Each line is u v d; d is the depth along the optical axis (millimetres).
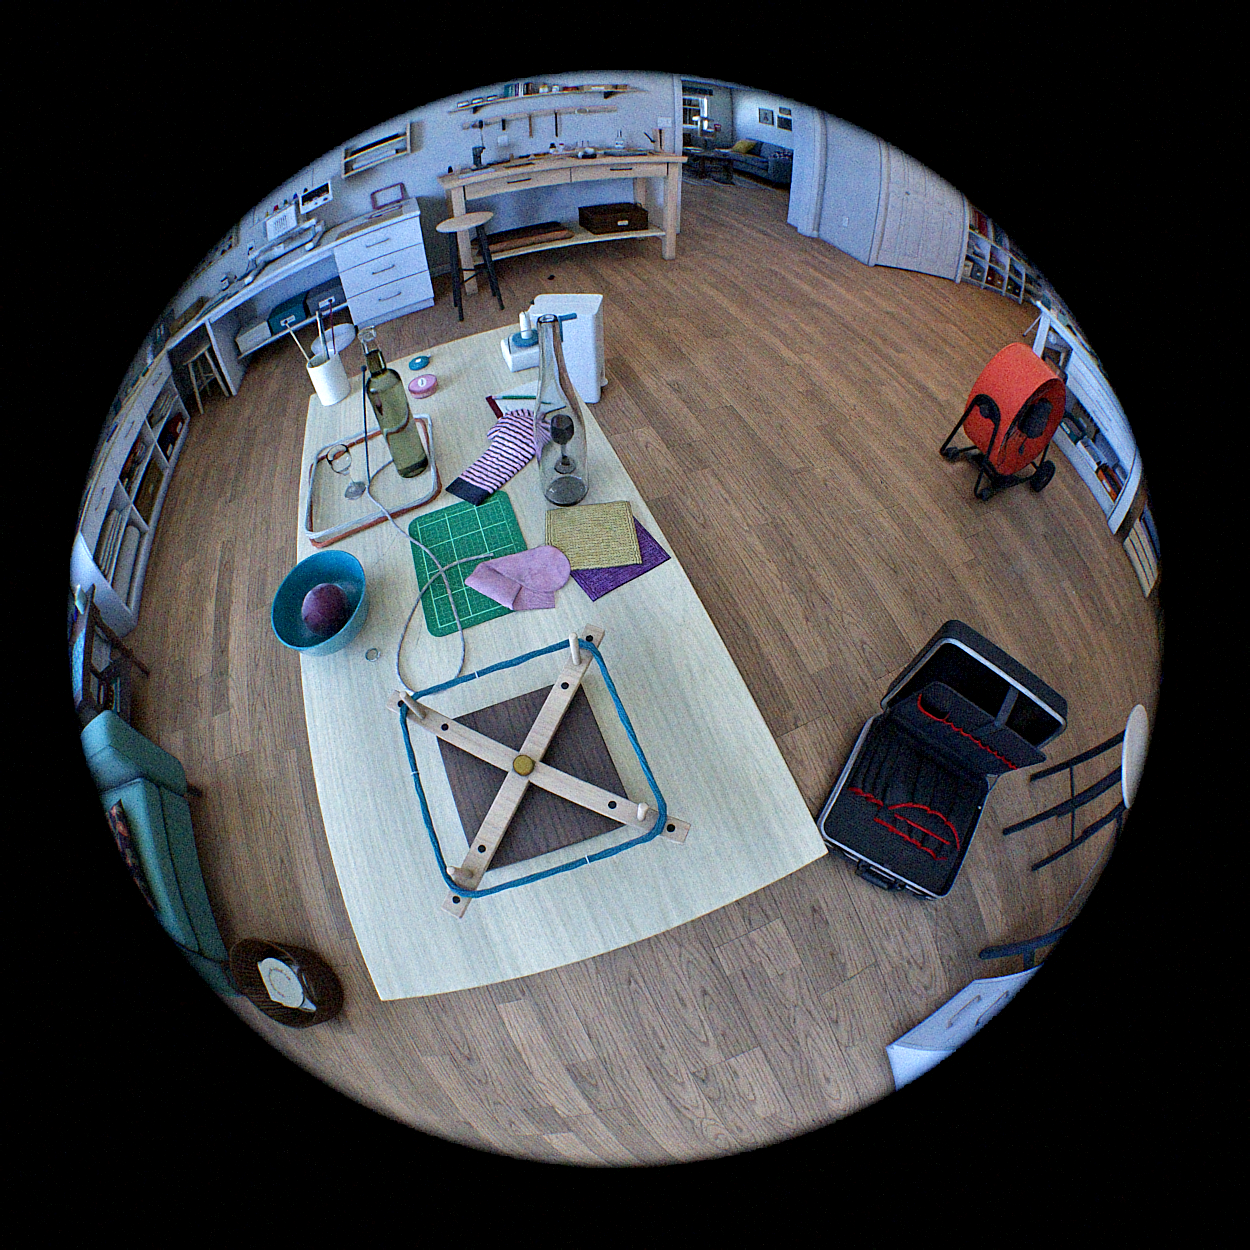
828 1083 838
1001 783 1278
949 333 2764
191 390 2653
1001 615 1588
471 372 1064
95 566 1185
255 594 1671
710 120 5051
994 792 1267
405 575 787
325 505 874
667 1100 872
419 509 856
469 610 750
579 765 625
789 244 3412
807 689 1474
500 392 1017
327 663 711
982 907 1078
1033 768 1286
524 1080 909
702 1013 1026
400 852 579
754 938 1129
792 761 1369
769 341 2427
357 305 2447
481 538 815
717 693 686
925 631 1562
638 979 1084
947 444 1871
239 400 2429
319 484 904
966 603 1615
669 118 2303
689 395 2150
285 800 1295
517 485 876
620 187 2890
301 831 1251
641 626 737
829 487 1877
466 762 626
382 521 839
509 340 1044
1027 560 1721
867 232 3055
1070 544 1783
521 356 1022
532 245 2724
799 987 1043
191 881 921
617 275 2862
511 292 2768
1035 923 980
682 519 1790
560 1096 882
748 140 5125
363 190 2131
